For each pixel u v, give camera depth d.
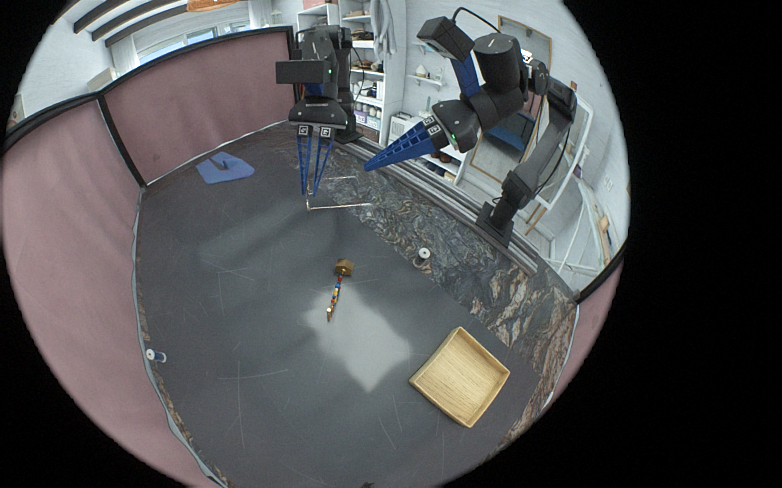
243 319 0.329
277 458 0.098
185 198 0.636
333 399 0.205
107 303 0.214
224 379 0.228
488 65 0.119
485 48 0.109
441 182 0.539
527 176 0.265
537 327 0.160
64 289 0.100
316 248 0.449
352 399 0.201
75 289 0.133
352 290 0.365
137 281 0.376
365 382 0.223
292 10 2.353
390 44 1.244
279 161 0.747
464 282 0.328
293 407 0.195
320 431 0.154
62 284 0.100
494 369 0.152
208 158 0.850
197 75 0.675
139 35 1.478
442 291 0.326
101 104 0.396
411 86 1.810
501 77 0.116
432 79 1.498
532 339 0.147
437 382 0.187
